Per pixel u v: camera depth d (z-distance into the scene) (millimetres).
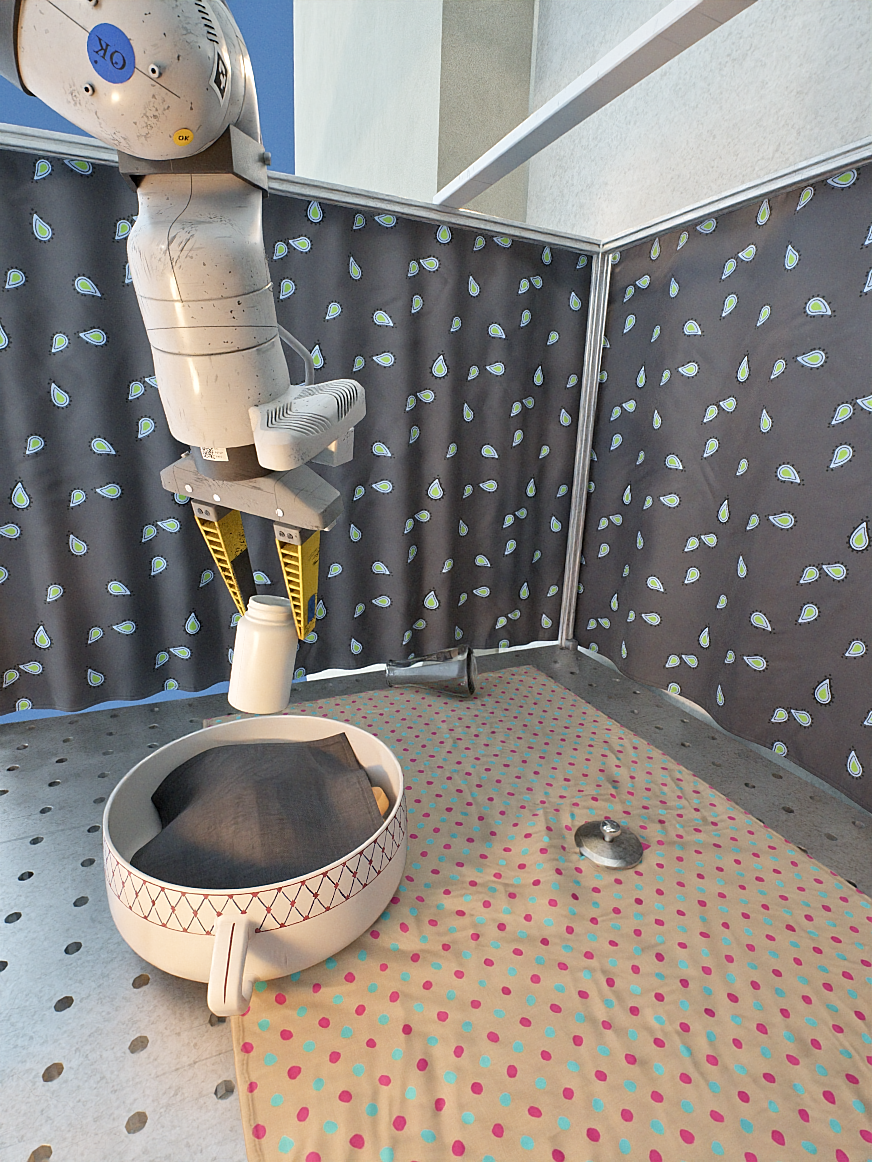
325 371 829
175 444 769
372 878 423
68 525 743
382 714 818
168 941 377
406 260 828
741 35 720
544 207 1134
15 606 746
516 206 1177
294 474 360
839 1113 337
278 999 400
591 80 496
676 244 828
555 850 548
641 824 604
